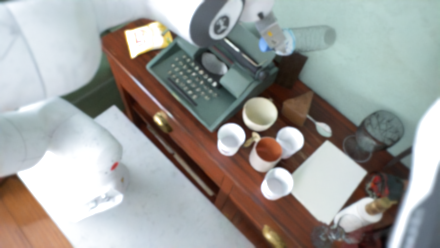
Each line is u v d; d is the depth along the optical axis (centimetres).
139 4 47.2
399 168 90.1
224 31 45.6
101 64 120.6
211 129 87.3
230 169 84.8
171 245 87.2
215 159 85.9
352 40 79.6
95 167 59.2
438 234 18.4
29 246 139.5
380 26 71.6
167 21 46.6
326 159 88.7
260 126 84.7
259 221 93.1
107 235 86.8
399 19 67.3
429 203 20.1
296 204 81.8
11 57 27.6
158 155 100.1
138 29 103.0
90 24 33.8
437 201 19.6
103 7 42.1
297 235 77.9
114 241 86.2
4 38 27.3
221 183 99.8
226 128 84.5
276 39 58.7
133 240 86.8
